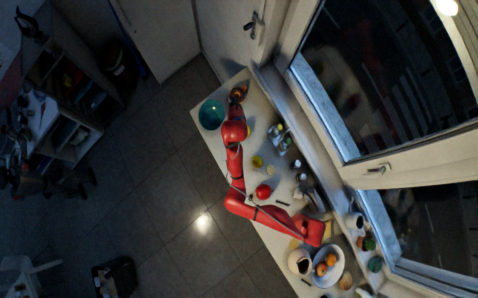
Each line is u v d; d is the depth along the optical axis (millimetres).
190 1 1504
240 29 1101
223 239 2003
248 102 1284
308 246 1179
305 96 1058
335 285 1147
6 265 1003
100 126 1918
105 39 1730
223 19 1234
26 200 1786
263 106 1287
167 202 2014
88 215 1899
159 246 1937
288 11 809
